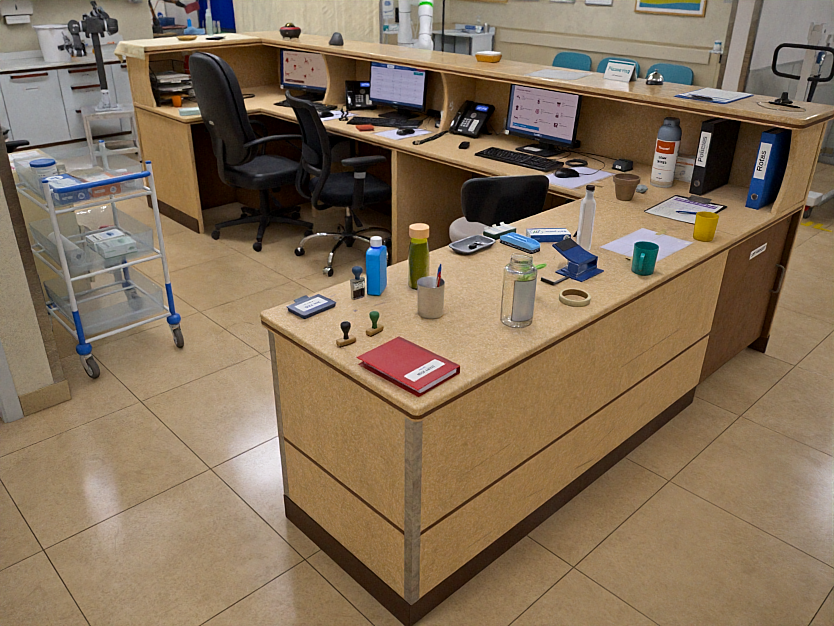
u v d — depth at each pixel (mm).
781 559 2222
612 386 2364
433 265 2344
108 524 2335
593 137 3701
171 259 4379
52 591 2083
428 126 4269
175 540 2275
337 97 4883
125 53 4719
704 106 2871
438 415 1714
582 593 2100
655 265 2363
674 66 6573
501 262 2373
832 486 2535
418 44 5847
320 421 1992
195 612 2024
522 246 2457
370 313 1888
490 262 2372
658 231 2660
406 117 4445
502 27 7991
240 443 2734
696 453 2703
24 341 2775
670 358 2644
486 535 2102
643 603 2068
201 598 2069
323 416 1969
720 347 3007
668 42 6655
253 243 4634
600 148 3691
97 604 2044
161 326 3588
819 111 2760
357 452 1892
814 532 2328
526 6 7677
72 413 2899
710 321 2809
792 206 2957
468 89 4139
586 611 2041
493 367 1766
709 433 2818
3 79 5941
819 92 6197
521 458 2089
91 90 6464
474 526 2032
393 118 4440
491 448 1946
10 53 6402
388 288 2178
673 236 2613
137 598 2066
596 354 2198
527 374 1944
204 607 2041
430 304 1973
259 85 5545
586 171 3399
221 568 2173
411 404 1616
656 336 2480
